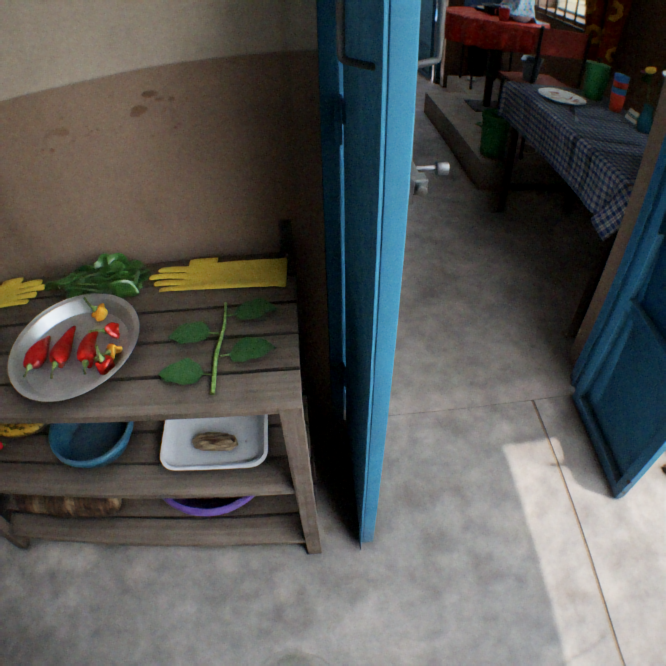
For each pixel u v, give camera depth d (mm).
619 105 1912
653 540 1274
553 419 1646
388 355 759
